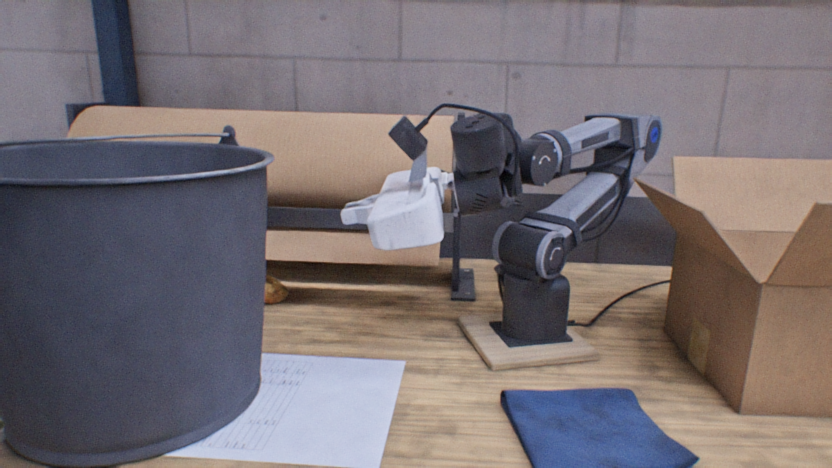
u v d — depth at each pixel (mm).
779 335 598
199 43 1080
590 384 679
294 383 664
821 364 606
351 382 669
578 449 545
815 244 540
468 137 609
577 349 744
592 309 909
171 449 535
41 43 1095
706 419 614
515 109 1082
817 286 583
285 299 919
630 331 830
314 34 1065
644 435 571
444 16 1045
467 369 707
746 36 1028
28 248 443
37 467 515
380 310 884
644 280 1053
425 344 772
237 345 566
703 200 805
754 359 606
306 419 594
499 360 709
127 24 1055
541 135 718
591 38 1042
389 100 1089
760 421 613
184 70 1094
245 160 667
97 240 450
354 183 874
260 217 575
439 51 1061
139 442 518
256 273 581
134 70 1082
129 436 512
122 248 459
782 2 1011
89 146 663
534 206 1129
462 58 1063
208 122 902
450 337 795
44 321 463
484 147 613
